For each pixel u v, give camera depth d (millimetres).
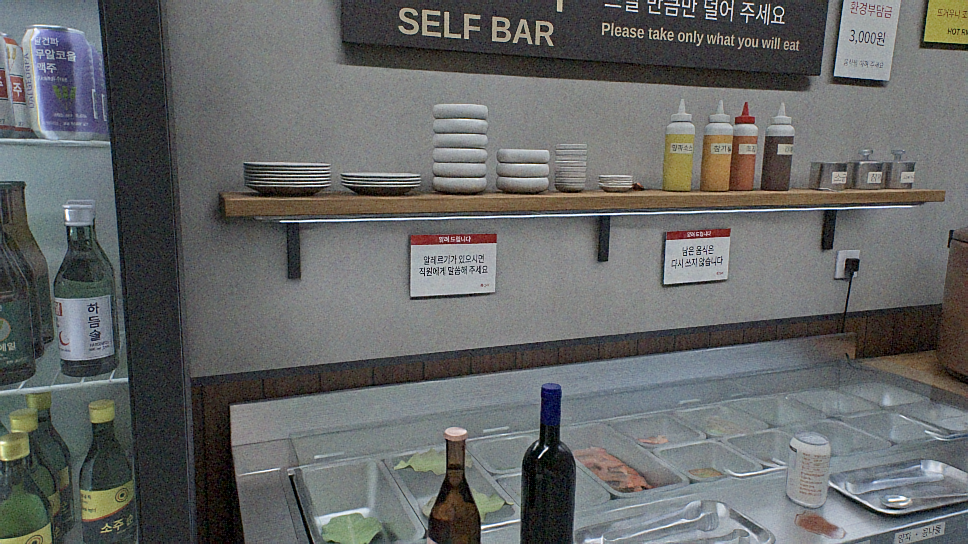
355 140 1478
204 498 1482
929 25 2040
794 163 1954
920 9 2034
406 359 1605
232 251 1420
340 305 1524
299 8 1394
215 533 1503
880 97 2034
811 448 1223
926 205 2183
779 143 1711
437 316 1617
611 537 1112
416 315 1596
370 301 1549
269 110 1403
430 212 1323
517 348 1713
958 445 1534
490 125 1589
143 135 748
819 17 1864
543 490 938
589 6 1603
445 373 1649
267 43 1382
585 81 1663
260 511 1200
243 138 1393
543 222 1683
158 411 800
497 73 1575
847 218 2066
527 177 1445
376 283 1547
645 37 1673
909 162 1878
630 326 1833
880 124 2052
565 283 1735
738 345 1958
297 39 1401
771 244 1972
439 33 1480
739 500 1265
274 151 1419
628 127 1730
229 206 1183
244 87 1378
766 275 1984
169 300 785
